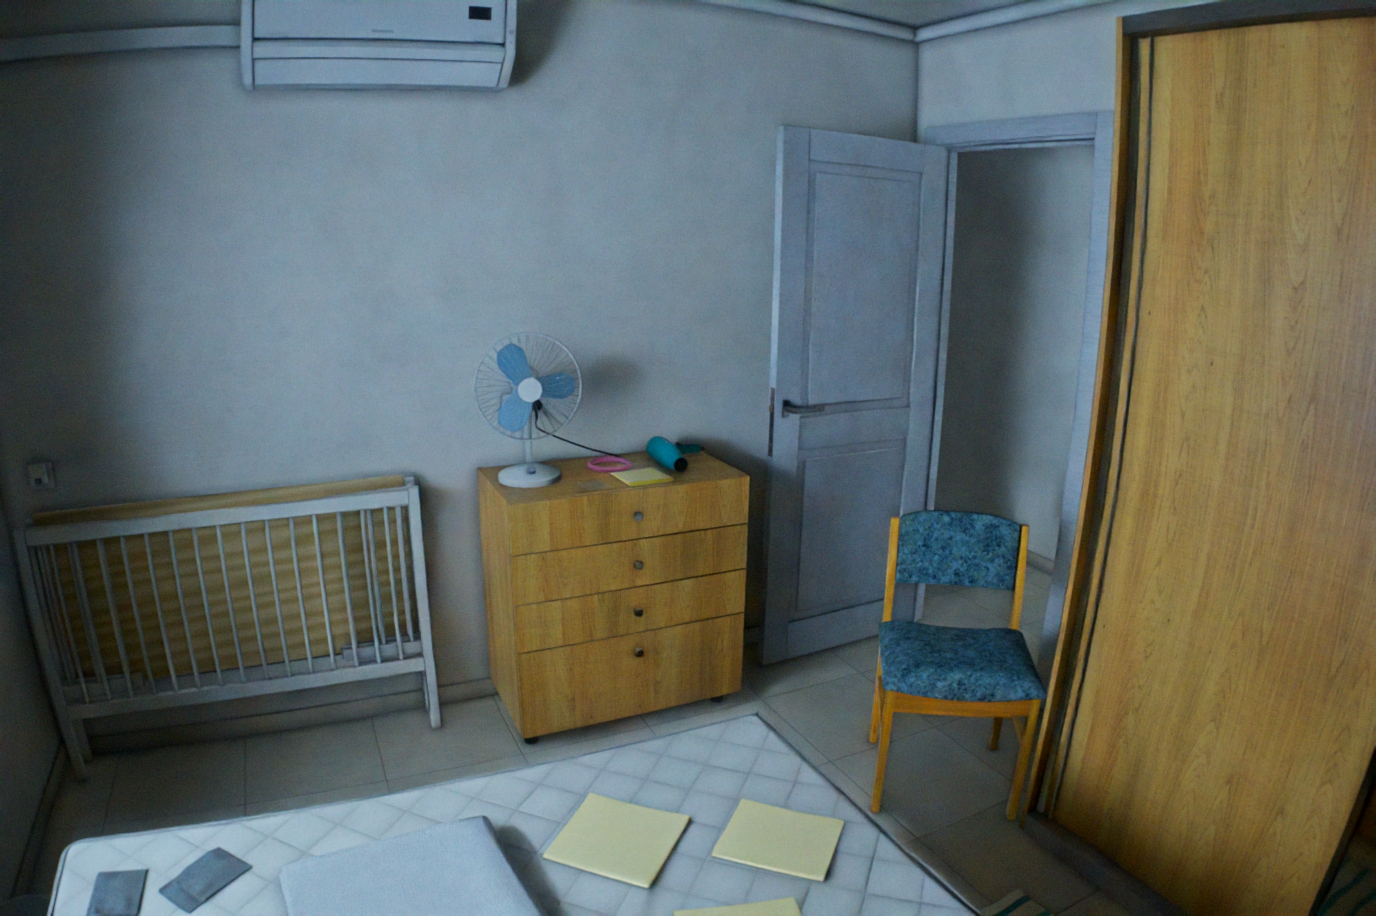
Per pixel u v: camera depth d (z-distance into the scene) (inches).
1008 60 109.34
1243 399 64.99
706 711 117.47
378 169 96.47
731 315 122.46
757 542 134.13
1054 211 156.33
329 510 97.59
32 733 83.36
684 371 121.35
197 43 81.81
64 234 81.77
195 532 91.04
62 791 87.45
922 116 127.17
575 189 107.93
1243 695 66.55
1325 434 58.29
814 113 120.26
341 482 101.64
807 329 119.57
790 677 127.17
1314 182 56.17
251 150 89.27
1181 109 66.19
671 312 118.24
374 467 105.21
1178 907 72.82
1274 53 56.93
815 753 107.38
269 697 105.52
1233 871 67.02
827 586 132.62
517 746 107.46
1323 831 58.78
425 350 104.61
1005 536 101.46
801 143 111.39
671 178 113.30
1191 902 71.23
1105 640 81.07
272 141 90.08
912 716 115.90
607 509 101.90
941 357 134.74
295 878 47.89
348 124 93.49
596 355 114.95
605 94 106.32
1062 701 86.24
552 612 101.95
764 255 122.42
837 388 124.25
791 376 119.60
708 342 121.90
